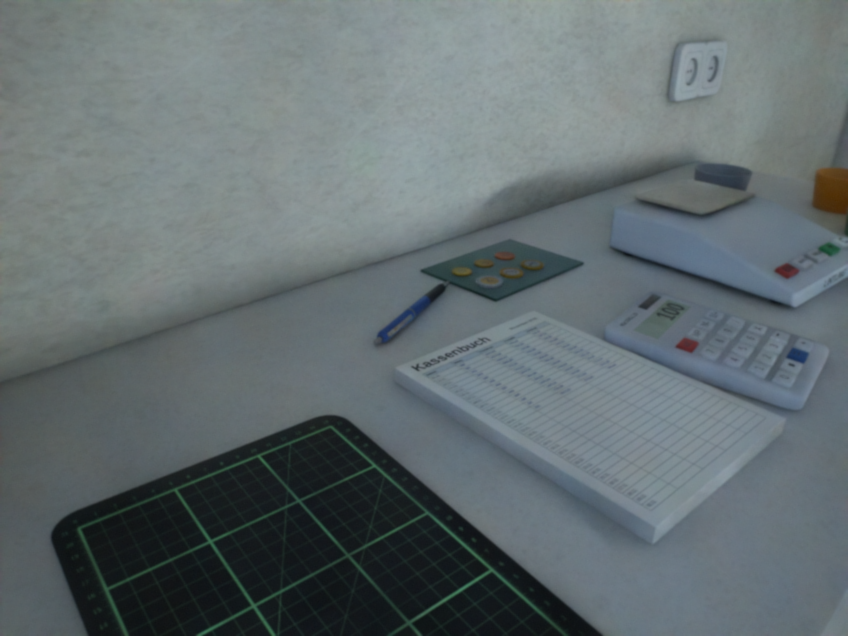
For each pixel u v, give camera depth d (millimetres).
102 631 291
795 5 1233
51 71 442
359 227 671
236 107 540
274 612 301
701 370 486
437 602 307
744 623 302
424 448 415
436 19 654
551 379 468
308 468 393
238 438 423
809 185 1008
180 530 346
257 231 590
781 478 393
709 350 496
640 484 369
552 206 895
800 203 919
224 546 337
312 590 313
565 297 625
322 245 646
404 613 302
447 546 339
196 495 371
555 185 884
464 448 416
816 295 636
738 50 1130
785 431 436
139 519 353
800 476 395
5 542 341
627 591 318
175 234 538
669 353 497
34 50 431
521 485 385
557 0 769
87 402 457
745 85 1193
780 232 685
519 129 796
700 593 317
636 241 704
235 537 343
